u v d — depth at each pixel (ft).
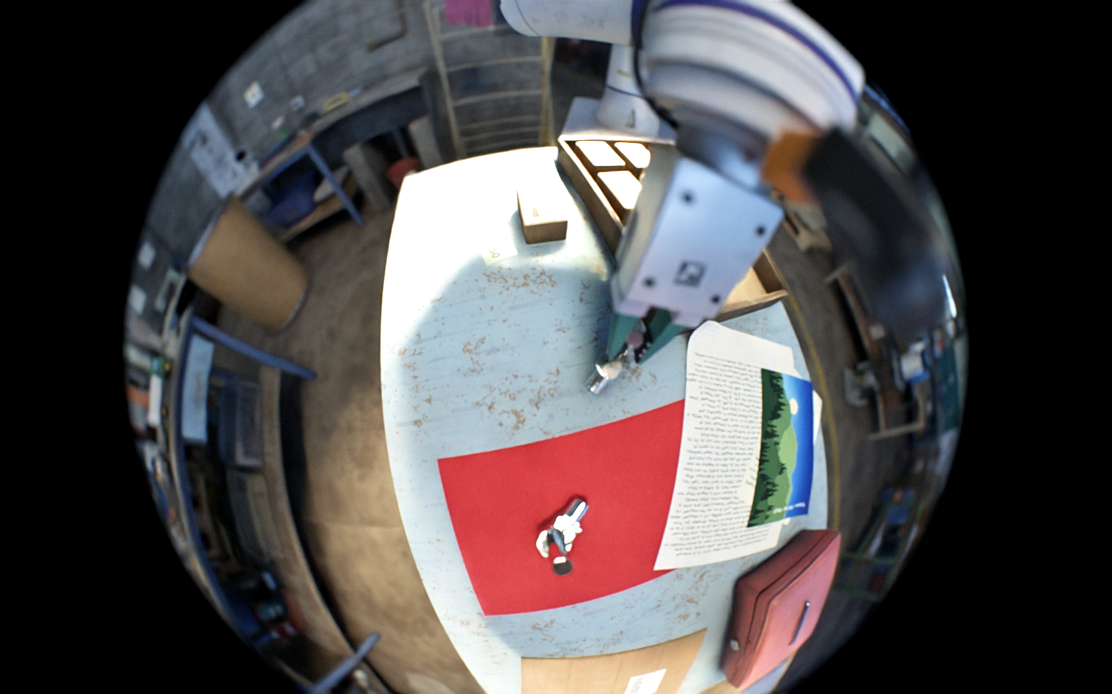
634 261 0.394
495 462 0.723
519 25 0.305
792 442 0.713
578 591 0.571
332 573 2.102
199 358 0.904
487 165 1.229
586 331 0.881
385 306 0.907
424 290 0.931
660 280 0.392
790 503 0.623
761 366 0.834
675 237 0.323
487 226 1.038
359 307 3.759
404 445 0.735
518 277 0.951
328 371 3.353
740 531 0.611
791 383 0.804
